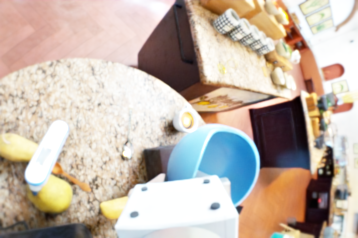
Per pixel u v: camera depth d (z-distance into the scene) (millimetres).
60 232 206
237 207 439
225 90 859
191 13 606
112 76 388
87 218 293
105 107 367
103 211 278
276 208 2623
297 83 5156
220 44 668
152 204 89
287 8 3606
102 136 352
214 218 70
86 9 1177
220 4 635
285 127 1912
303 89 5782
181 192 100
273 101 3136
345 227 4377
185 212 78
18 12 802
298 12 3816
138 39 1467
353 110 4556
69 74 324
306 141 1645
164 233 64
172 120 474
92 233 290
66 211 270
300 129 1722
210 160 221
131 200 95
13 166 223
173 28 799
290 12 3578
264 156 2197
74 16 1106
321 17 3830
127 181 367
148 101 439
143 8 1563
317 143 1542
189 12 614
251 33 715
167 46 860
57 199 223
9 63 771
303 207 3895
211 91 842
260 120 2233
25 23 844
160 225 70
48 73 293
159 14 1684
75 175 300
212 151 220
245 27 646
